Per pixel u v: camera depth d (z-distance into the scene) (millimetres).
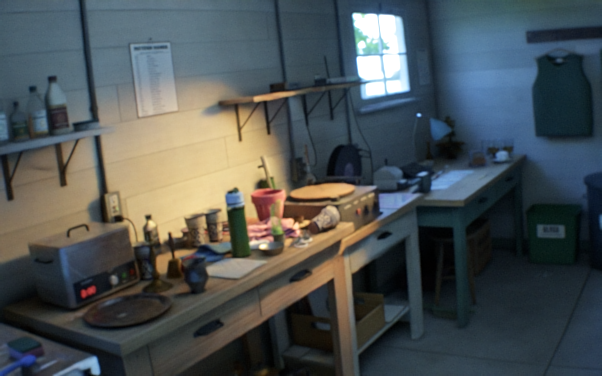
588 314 3320
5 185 1853
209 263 2105
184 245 2382
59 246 1723
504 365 2914
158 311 1672
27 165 1925
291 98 3183
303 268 2227
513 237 4694
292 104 3191
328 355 2872
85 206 2126
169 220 2477
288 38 3159
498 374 2835
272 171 3050
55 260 1725
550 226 4202
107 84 2204
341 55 3582
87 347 1665
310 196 2696
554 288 3795
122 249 1888
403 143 4318
